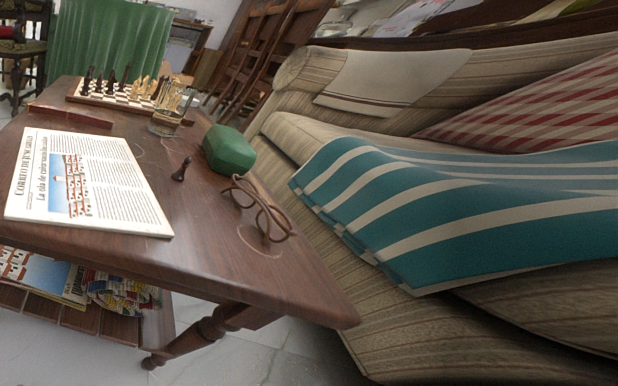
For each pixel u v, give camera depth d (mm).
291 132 767
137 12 1183
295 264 250
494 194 350
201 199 325
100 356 582
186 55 2576
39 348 588
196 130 544
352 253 517
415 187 409
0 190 303
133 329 493
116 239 255
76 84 709
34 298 530
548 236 308
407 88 715
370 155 498
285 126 800
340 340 635
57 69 1637
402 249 396
